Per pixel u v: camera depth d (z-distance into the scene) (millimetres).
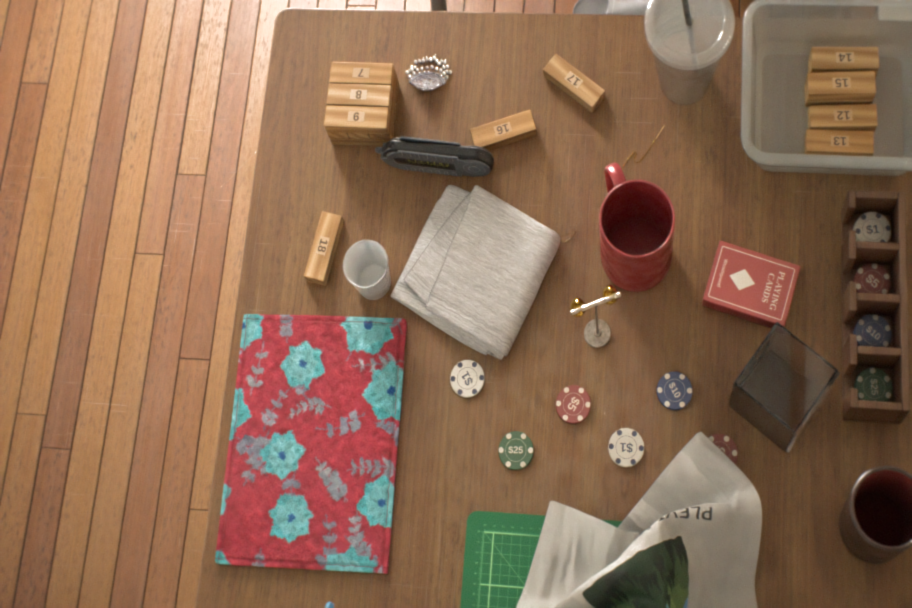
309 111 1565
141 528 2202
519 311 1445
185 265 2339
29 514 2234
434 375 1448
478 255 1469
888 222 1418
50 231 2391
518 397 1430
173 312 2315
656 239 1463
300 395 1453
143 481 2227
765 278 1420
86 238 2377
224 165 2391
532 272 1452
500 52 1560
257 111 2417
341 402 1445
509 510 1394
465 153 1475
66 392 2291
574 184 1498
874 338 1384
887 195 1400
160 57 2475
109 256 2361
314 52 1588
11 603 2188
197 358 2284
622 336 1438
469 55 1563
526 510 1392
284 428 1443
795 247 1447
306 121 1561
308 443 1435
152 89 2456
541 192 1500
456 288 1459
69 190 2411
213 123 2423
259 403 1457
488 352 1445
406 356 1458
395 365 1451
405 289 1474
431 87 1542
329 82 1523
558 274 1468
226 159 2394
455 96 1549
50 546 2210
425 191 1516
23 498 2241
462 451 1419
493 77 1551
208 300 2314
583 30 1557
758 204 1466
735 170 1482
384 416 1435
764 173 1477
